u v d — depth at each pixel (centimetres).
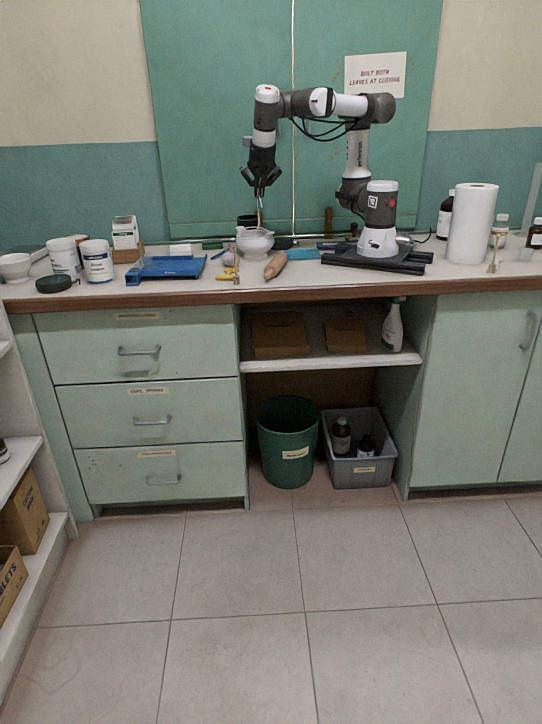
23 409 137.9
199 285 132.1
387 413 190.7
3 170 163.1
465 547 156.8
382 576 148.2
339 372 207.4
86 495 166.2
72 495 164.9
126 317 132.9
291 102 120.3
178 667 126.0
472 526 164.5
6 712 117.8
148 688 121.7
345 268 141.4
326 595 143.1
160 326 134.7
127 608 141.5
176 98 151.6
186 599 143.5
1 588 123.4
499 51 152.1
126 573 152.3
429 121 161.2
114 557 158.0
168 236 176.5
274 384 209.0
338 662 125.8
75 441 153.4
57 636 134.6
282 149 160.3
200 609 140.5
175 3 139.7
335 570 150.7
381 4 141.8
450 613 136.8
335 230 173.7
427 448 161.0
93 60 148.7
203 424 152.2
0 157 161.1
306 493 181.2
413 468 165.2
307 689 120.2
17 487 135.8
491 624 133.5
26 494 139.6
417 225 178.4
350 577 148.3
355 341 154.4
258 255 152.9
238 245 151.3
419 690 119.1
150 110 156.1
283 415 192.7
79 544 163.2
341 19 143.2
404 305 162.4
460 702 116.5
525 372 147.5
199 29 143.0
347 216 172.1
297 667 125.0
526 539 158.9
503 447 162.2
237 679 122.9
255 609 139.9
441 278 130.5
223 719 114.9
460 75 154.9
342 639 131.2
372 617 136.5
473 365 145.5
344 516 170.4
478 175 170.5
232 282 133.4
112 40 146.4
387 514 170.6
